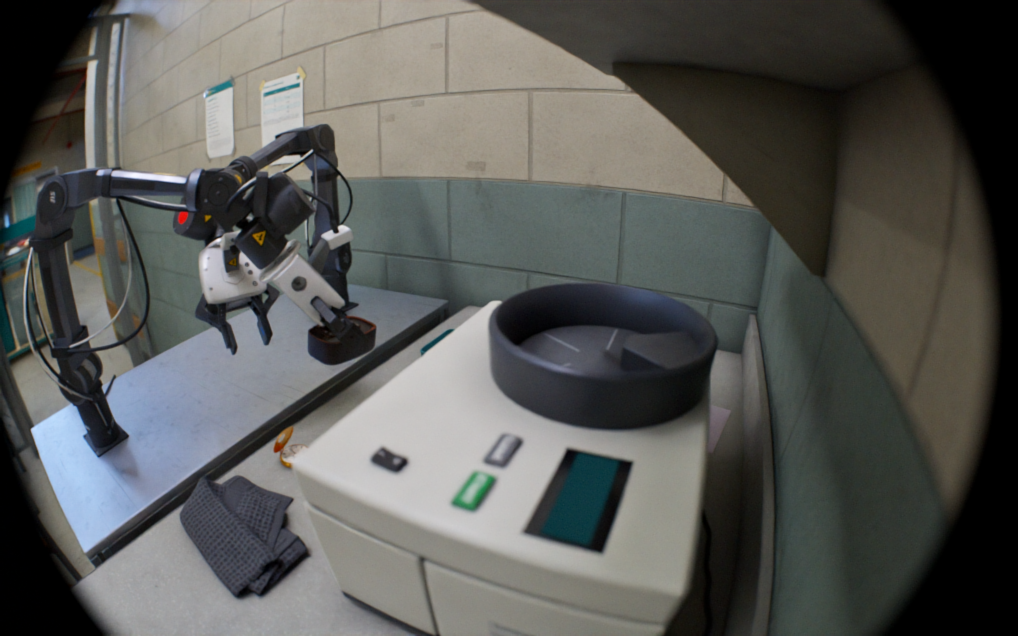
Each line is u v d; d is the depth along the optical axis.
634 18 0.219
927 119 0.134
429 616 0.311
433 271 1.134
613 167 0.855
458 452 0.317
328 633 0.333
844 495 0.210
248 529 0.406
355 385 0.770
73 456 0.462
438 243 1.099
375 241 1.184
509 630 0.271
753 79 0.330
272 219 0.507
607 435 0.332
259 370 0.773
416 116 1.000
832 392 0.290
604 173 0.868
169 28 1.333
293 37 1.067
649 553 0.224
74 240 6.817
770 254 0.728
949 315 0.124
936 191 0.136
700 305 0.873
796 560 0.252
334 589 0.386
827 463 0.261
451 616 0.295
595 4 0.200
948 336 0.123
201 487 0.438
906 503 0.128
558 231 0.956
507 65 0.864
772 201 0.366
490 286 1.078
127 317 2.101
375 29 0.955
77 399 0.450
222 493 0.458
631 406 0.327
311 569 0.406
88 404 0.469
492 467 0.302
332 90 1.075
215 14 1.177
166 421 0.597
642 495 0.270
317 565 0.413
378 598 0.335
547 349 0.458
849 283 0.285
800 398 0.387
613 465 0.298
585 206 0.911
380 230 1.164
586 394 0.329
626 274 0.923
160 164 1.636
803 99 0.314
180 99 1.418
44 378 2.203
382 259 1.194
